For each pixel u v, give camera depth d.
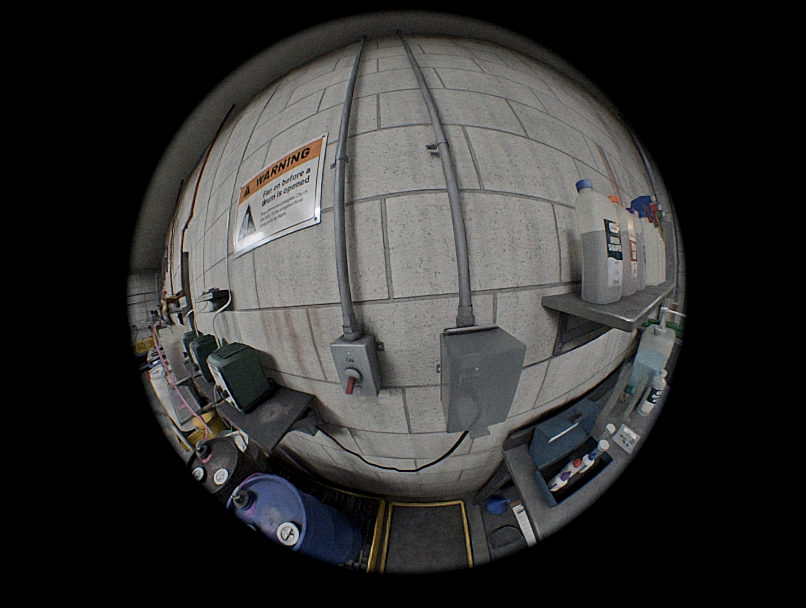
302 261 0.271
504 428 0.302
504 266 0.247
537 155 0.199
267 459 0.395
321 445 0.372
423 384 0.289
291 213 0.255
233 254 0.286
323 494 0.347
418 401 0.297
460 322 0.231
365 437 0.333
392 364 0.286
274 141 0.228
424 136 0.219
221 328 0.338
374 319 0.276
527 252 0.239
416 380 0.288
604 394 0.214
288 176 0.243
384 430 0.321
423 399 0.295
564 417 0.192
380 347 0.276
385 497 0.437
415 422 0.308
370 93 0.197
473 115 0.197
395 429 0.317
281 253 0.272
